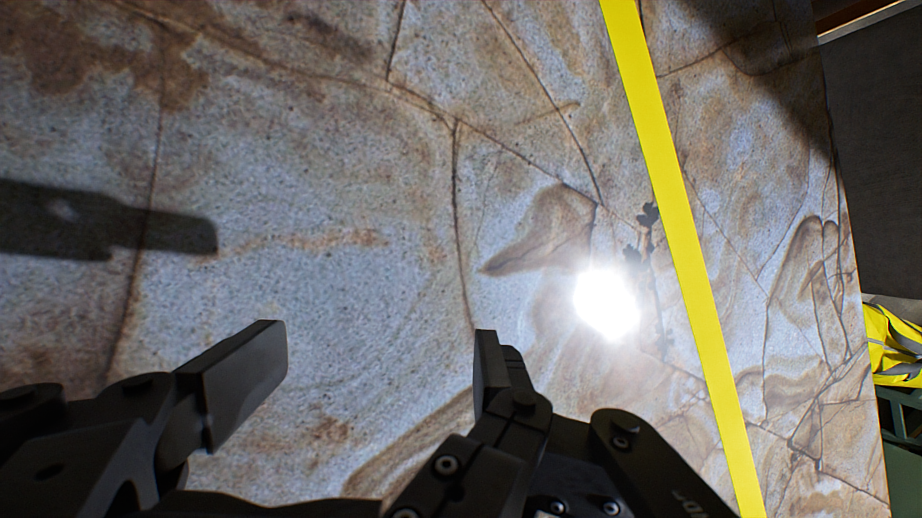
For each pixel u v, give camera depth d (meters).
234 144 0.197
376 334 0.230
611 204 0.272
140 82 0.183
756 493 0.354
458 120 0.233
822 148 0.336
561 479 0.063
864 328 0.383
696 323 0.309
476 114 0.236
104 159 0.181
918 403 1.440
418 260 0.233
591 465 0.060
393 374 0.235
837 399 0.380
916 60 0.375
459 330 0.246
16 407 0.059
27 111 0.170
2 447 0.055
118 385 0.068
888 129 0.418
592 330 0.278
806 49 0.319
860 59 0.415
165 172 0.189
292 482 0.223
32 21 0.168
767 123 0.312
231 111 0.196
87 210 0.181
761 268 0.326
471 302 0.247
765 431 0.349
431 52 0.224
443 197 0.234
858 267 0.502
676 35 0.276
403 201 0.227
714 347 0.318
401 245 0.229
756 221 0.319
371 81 0.215
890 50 0.390
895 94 0.401
